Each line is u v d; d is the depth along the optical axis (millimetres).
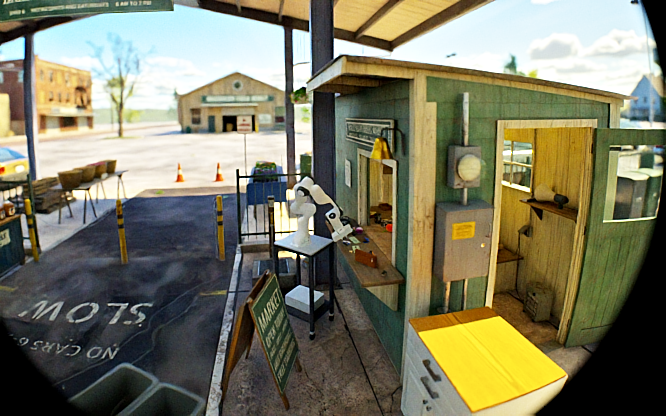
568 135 2806
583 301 2304
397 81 2355
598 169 2232
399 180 2363
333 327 3029
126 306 3303
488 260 2062
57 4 3207
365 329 2981
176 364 2483
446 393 1458
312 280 2801
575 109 2255
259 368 2482
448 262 2019
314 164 3729
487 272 2069
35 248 4160
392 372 2398
